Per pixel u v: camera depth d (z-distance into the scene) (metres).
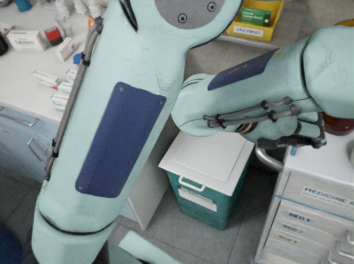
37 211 0.391
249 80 0.375
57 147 0.354
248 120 0.401
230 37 1.023
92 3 1.324
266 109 0.361
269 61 0.353
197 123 0.509
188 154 1.390
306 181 0.836
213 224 1.684
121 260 0.536
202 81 0.492
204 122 0.492
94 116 0.310
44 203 0.371
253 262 1.470
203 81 0.487
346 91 0.268
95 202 0.357
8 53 1.278
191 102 0.492
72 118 0.331
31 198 1.924
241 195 1.824
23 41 1.239
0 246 1.488
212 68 1.450
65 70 1.193
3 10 1.462
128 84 0.287
